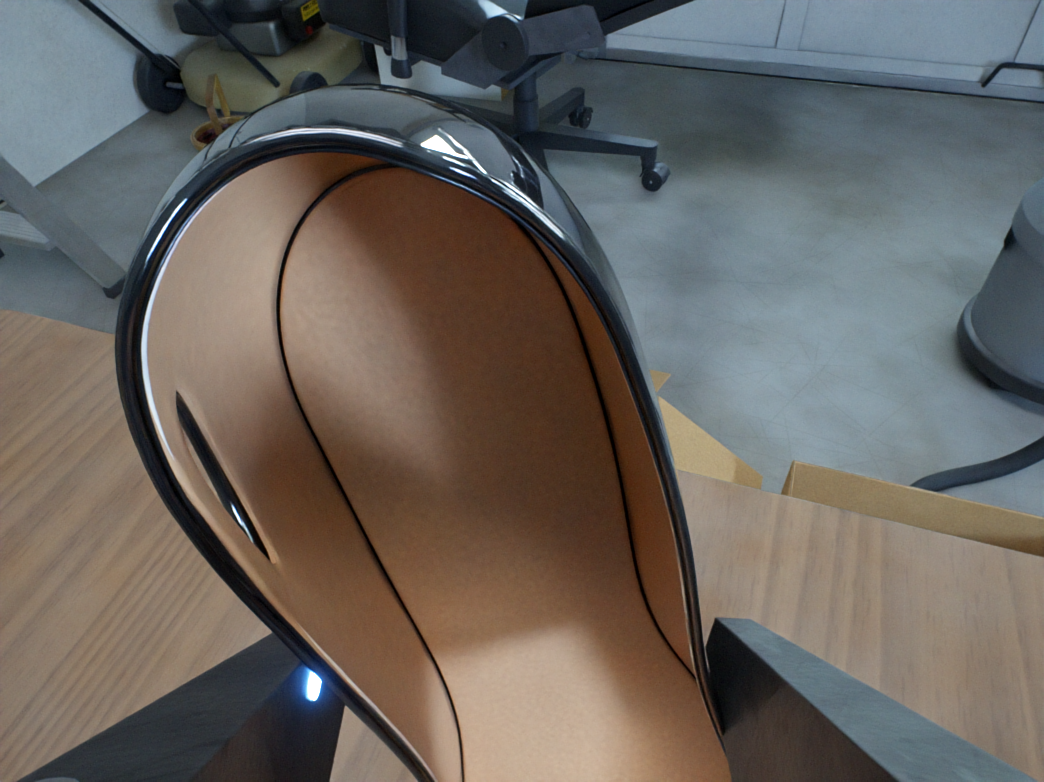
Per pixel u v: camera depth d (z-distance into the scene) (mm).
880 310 1643
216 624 362
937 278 1714
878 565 371
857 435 1393
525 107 1916
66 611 370
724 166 2108
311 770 109
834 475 994
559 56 1866
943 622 348
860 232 1855
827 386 1486
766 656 112
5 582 384
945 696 324
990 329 1399
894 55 2336
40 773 68
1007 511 936
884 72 2373
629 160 2153
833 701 93
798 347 1569
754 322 1631
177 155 2285
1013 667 332
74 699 339
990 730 314
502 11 1599
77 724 331
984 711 319
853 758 80
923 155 2107
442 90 2500
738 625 130
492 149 64
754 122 2288
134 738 76
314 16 2387
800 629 349
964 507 955
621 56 2616
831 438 1391
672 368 1540
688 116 2333
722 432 1412
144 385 62
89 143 2329
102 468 435
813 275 1740
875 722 87
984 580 363
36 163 2176
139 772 69
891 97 2370
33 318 538
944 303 1651
